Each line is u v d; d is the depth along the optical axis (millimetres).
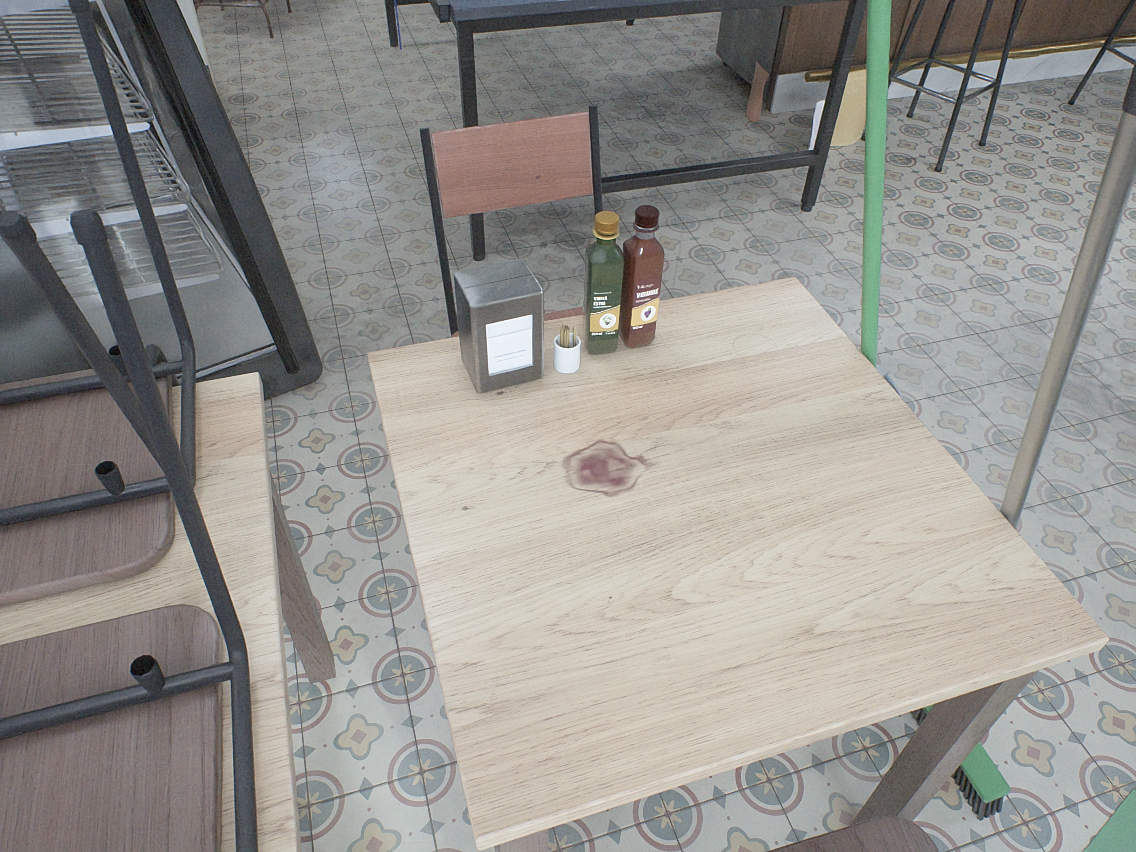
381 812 1462
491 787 770
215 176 1749
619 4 2238
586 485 1035
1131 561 1885
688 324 1270
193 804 735
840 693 844
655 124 3405
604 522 994
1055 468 2084
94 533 942
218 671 806
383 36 4016
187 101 1639
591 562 953
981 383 2308
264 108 3432
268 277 1971
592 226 2841
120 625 859
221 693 822
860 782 1517
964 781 1476
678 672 857
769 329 1266
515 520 993
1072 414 2226
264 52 3846
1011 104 3617
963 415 2214
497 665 858
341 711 1592
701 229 2843
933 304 2565
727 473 1054
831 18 3302
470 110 2328
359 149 3197
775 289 1340
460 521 991
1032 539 1923
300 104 3466
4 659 829
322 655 1563
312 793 1482
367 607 1756
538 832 838
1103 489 2038
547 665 860
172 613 871
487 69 3763
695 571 947
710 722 820
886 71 903
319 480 2004
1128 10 3330
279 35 3996
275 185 2991
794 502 1023
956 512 1017
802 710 831
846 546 977
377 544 1873
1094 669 1690
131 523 953
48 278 642
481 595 918
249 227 1869
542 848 874
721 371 1194
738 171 2733
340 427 2132
